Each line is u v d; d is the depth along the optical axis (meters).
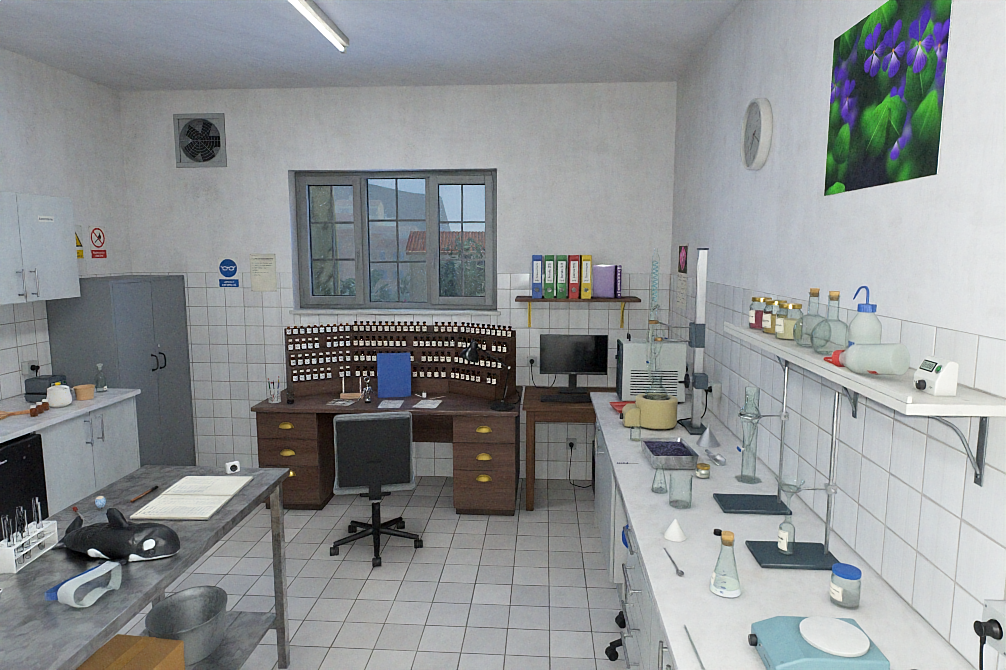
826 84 2.127
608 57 3.990
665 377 3.701
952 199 1.464
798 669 1.308
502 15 3.273
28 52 3.891
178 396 4.887
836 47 2.046
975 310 1.382
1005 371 1.292
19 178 3.937
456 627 3.045
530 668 2.747
